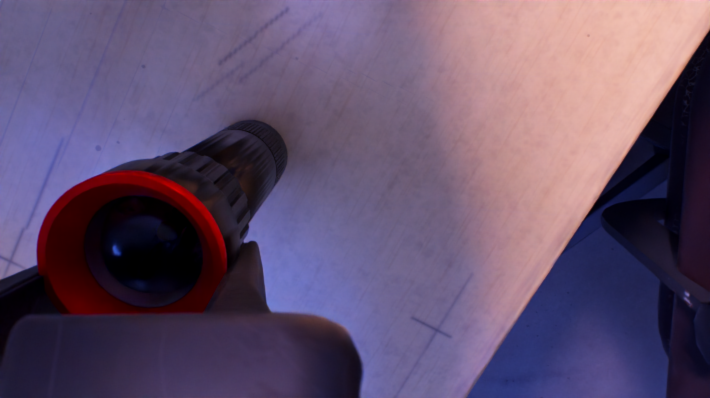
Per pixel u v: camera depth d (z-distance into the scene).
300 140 0.233
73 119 0.233
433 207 0.238
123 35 0.224
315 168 0.235
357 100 0.228
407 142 0.232
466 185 0.235
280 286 0.248
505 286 0.246
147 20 0.223
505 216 0.238
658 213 0.640
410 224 0.240
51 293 0.119
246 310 0.095
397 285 0.247
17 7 0.223
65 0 0.222
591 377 1.196
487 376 1.201
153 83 0.229
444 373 0.256
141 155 0.236
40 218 0.243
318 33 0.222
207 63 0.226
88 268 0.125
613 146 0.230
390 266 0.245
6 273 0.250
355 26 0.221
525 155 0.232
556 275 1.144
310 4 0.220
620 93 0.225
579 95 0.226
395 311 0.250
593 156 0.231
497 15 0.219
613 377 1.194
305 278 0.247
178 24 0.223
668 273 0.477
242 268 0.120
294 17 0.221
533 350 1.184
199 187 0.122
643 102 0.226
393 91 0.227
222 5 0.221
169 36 0.224
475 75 0.225
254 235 0.243
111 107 0.231
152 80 0.228
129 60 0.227
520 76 0.224
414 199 0.237
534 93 0.226
